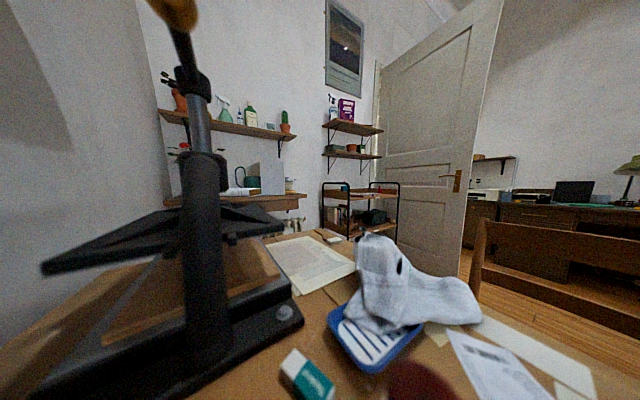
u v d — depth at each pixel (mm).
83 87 448
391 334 223
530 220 1741
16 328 279
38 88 343
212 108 1125
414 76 1633
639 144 1708
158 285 258
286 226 1324
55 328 261
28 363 218
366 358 194
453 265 1464
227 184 324
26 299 290
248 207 430
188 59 222
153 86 969
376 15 1828
